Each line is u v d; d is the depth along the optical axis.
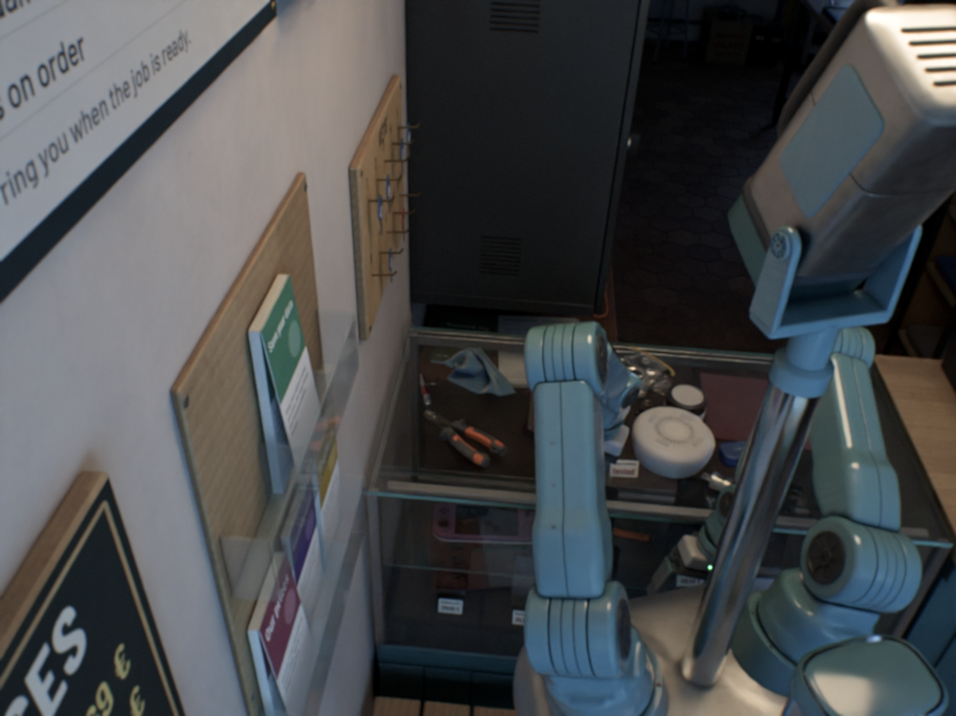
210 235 0.686
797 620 1.096
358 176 1.182
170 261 0.613
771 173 0.756
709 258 4.023
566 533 0.972
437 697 1.835
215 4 0.621
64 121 0.434
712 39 6.191
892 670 0.804
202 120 0.651
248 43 0.699
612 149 1.671
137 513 0.592
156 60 0.533
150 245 0.578
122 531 0.530
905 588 1.055
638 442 1.512
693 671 1.120
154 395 0.604
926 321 3.312
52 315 0.464
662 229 4.236
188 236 0.642
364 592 1.626
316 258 1.039
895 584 1.050
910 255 0.758
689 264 3.973
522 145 1.682
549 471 0.999
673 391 1.637
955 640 1.571
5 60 0.380
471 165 1.716
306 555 1.024
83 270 0.493
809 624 1.084
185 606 0.697
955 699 1.682
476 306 1.922
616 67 1.576
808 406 0.833
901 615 1.542
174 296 0.625
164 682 0.618
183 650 0.701
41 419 0.461
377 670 1.902
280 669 0.905
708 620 1.055
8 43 0.381
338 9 1.053
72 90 0.439
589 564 0.960
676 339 3.487
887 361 1.819
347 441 1.331
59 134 0.430
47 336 0.461
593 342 1.006
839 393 1.166
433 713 1.663
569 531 0.971
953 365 1.752
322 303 1.089
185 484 0.676
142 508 0.599
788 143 0.724
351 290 1.267
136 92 0.510
